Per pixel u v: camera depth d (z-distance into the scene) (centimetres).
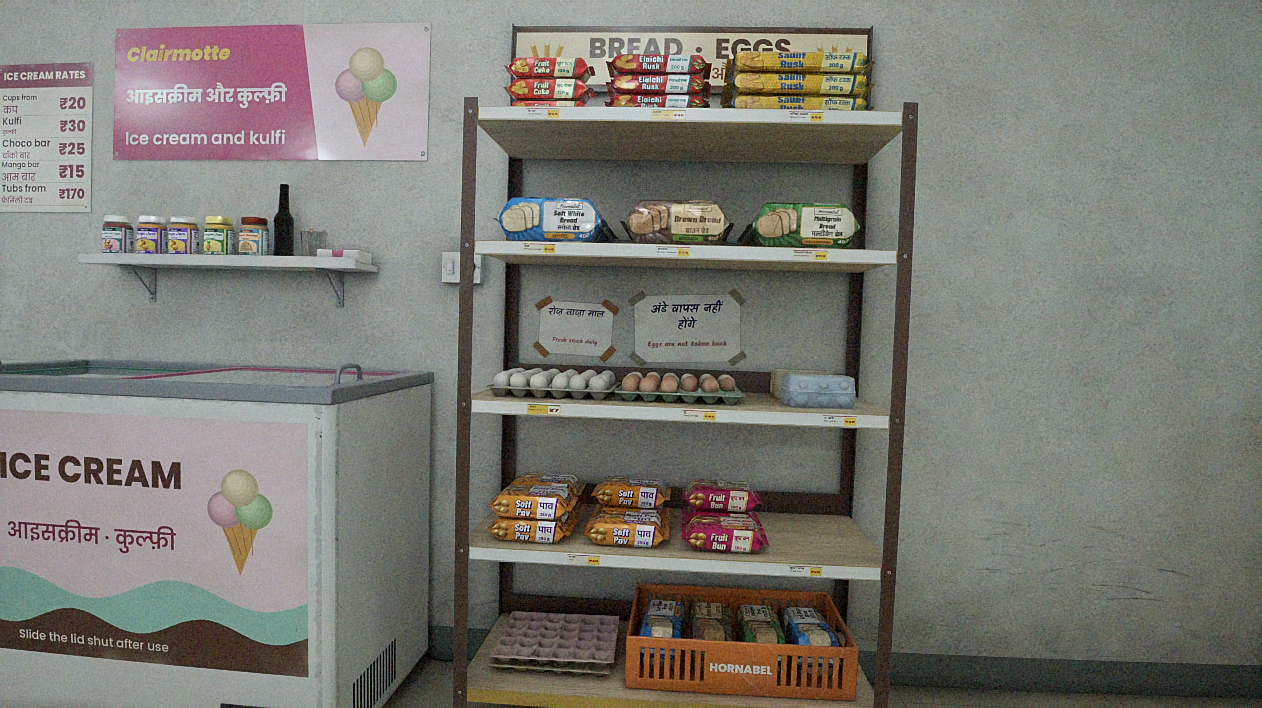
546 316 206.6
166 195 213.2
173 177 212.8
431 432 210.8
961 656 203.1
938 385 200.1
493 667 176.3
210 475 147.1
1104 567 199.1
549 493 169.6
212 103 210.6
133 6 211.3
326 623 147.4
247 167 211.0
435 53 205.6
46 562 150.7
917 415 200.9
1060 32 193.4
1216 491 196.0
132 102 212.3
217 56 209.8
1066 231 195.8
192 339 214.7
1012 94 195.1
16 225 217.1
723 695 166.1
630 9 201.2
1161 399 196.0
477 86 205.2
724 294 203.1
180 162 212.4
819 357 202.0
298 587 146.9
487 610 212.1
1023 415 198.8
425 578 203.0
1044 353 197.7
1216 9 190.1
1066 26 193.2
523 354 207.8
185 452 147.3
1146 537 197.9
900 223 154.2
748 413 158.2
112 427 148.2
